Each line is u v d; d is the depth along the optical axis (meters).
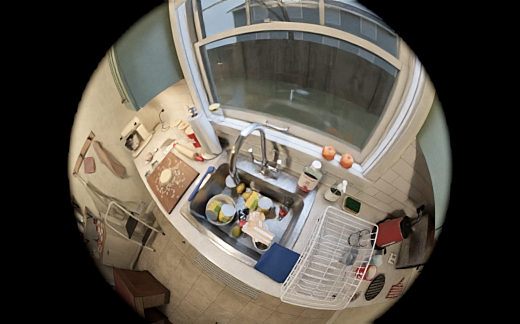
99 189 0.489
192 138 0.744
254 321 0.583
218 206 0.677
